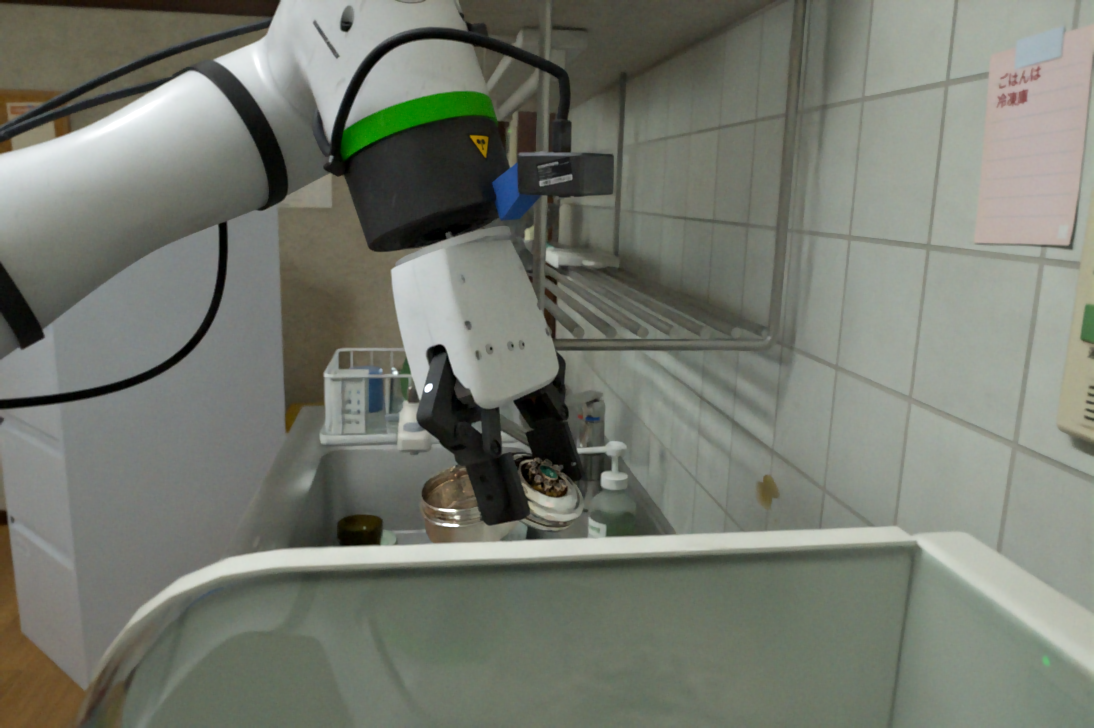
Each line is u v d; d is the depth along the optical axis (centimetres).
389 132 46.5
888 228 56.4
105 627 213.7
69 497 201.9
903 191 54.6
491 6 80.1
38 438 212.3
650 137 115.4
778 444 74.1
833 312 64.1
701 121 94.3
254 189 56.4
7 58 284.0
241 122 54.1
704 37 92.4
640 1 76.1
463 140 47.5
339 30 46.5
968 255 48.1
